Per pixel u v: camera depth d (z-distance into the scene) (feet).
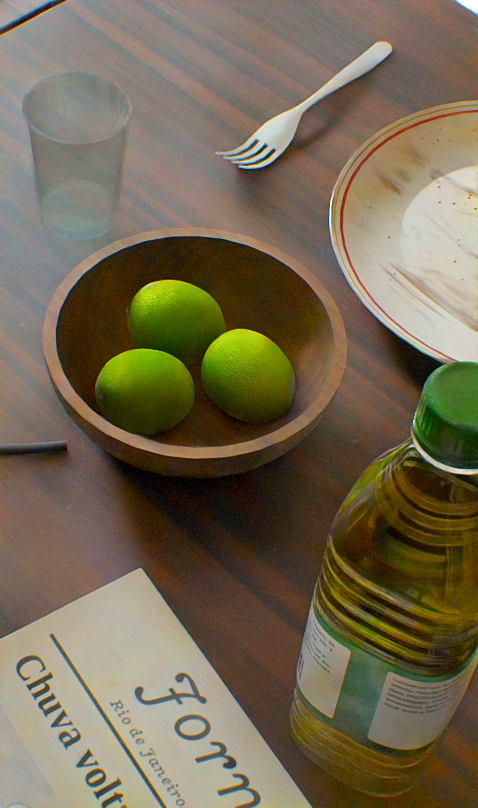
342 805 2.438
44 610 2.619
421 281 3.142
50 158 3.317
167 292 2.843
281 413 2.799
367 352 3.037
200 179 3.310
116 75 3.504
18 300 3.055
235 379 2.762
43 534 2.715
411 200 3.286
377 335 3.067
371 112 3.489
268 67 3.561
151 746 2.449
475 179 3.345
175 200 3.264
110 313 2.932
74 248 3.155
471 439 1.824
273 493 2.807
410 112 3.499
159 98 3.465
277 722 2.520
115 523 2.741
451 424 1.821
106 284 2.915
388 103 3.513
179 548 2.718
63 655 2.539
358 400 2.959
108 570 2.678
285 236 3.221
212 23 3.647
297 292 2.910
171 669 2.537
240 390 2.761
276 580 2.691
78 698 2.492
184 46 3.586
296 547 2.737
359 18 3.701
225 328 2.908
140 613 2.599
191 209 3.251
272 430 2.818
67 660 2.534
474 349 3.007
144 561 2.695
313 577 2.700
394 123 3.365
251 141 3.384
